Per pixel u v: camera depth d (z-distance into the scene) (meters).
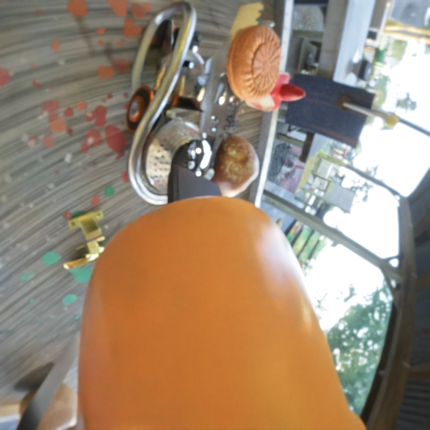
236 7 0.146
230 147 0.243
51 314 0.175
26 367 0.160
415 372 0.800
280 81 0.188
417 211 2.551
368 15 0.408
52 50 0.073
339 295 21.874
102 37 0.092
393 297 1.451
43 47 0.068
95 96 0.117
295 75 0.390
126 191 0.193
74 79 0.097
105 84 0.118
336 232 2.125
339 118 0.377
